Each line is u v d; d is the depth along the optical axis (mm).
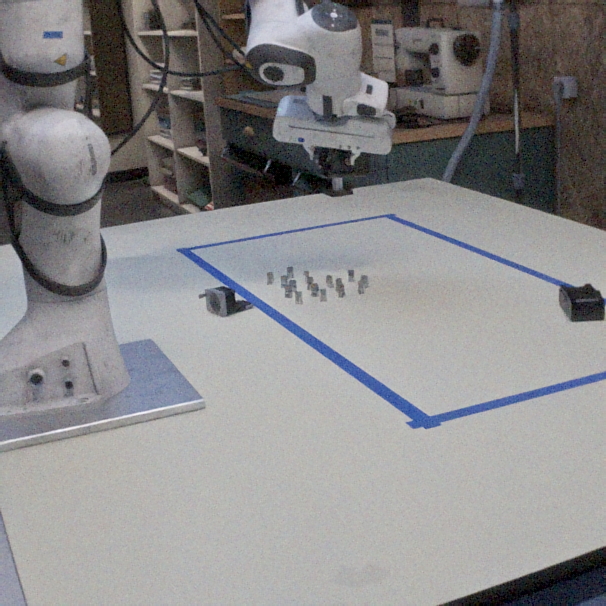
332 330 1572
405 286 1766
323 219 2308
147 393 1343
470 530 974
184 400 1311
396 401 1291
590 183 2987
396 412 1259
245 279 1881
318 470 1124
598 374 1321
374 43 4164
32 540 1011
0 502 1095
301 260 1980
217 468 1146
